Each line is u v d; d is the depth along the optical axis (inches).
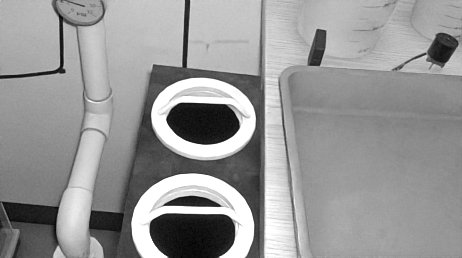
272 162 23.31
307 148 23.81
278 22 29.37
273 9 30.04
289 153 20.71
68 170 50.87
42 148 48.38
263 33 29.45
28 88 42.39
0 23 37.40
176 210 19.74
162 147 23.16
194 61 39.47
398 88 24.61
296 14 29.99
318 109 25.23
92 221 57.87
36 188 53.53
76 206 33.13
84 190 33.98
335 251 20.74
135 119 44.76
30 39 38.44
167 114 24.76
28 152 48.93
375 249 20.98
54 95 42.89
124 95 42.57
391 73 24.25
